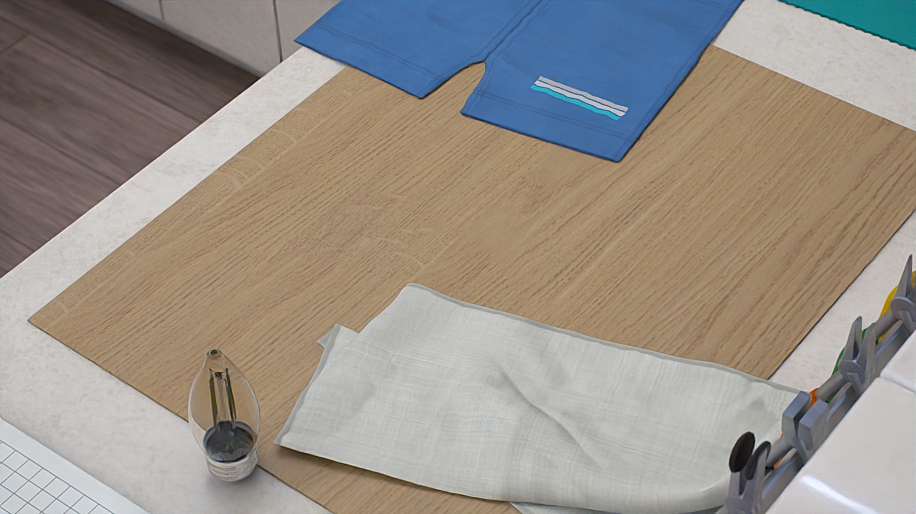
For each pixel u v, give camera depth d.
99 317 1.028
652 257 1.047
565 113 1.134
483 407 0.953
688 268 1.040
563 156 1.110
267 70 2.454
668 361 0.990
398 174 1.103
